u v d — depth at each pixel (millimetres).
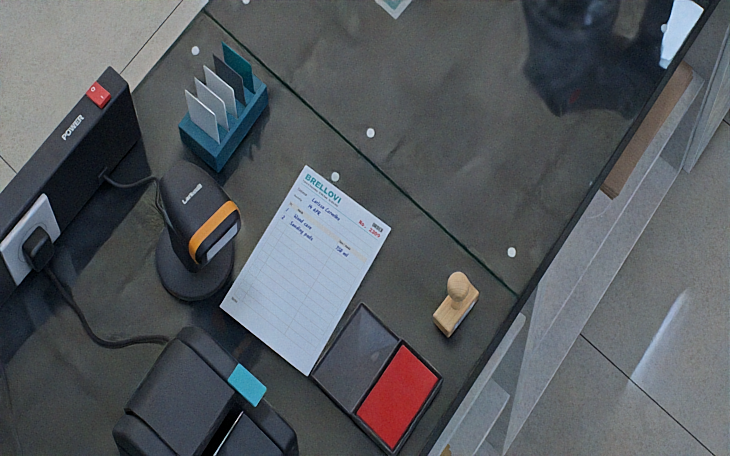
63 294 1656
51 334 1652
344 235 1694
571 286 2364
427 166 1748
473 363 1633
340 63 1816
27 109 2996
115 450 1589
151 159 1755
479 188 1734
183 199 1508
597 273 2700
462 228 1710
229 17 1848
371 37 1833
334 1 1858
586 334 2762
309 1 1859
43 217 1622
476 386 2028
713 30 2439
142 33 3080
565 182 1737
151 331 1653
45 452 1588
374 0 1859
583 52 1821
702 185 2907
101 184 1739
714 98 2592
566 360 2738
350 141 1764
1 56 3056
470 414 2308
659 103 2492
